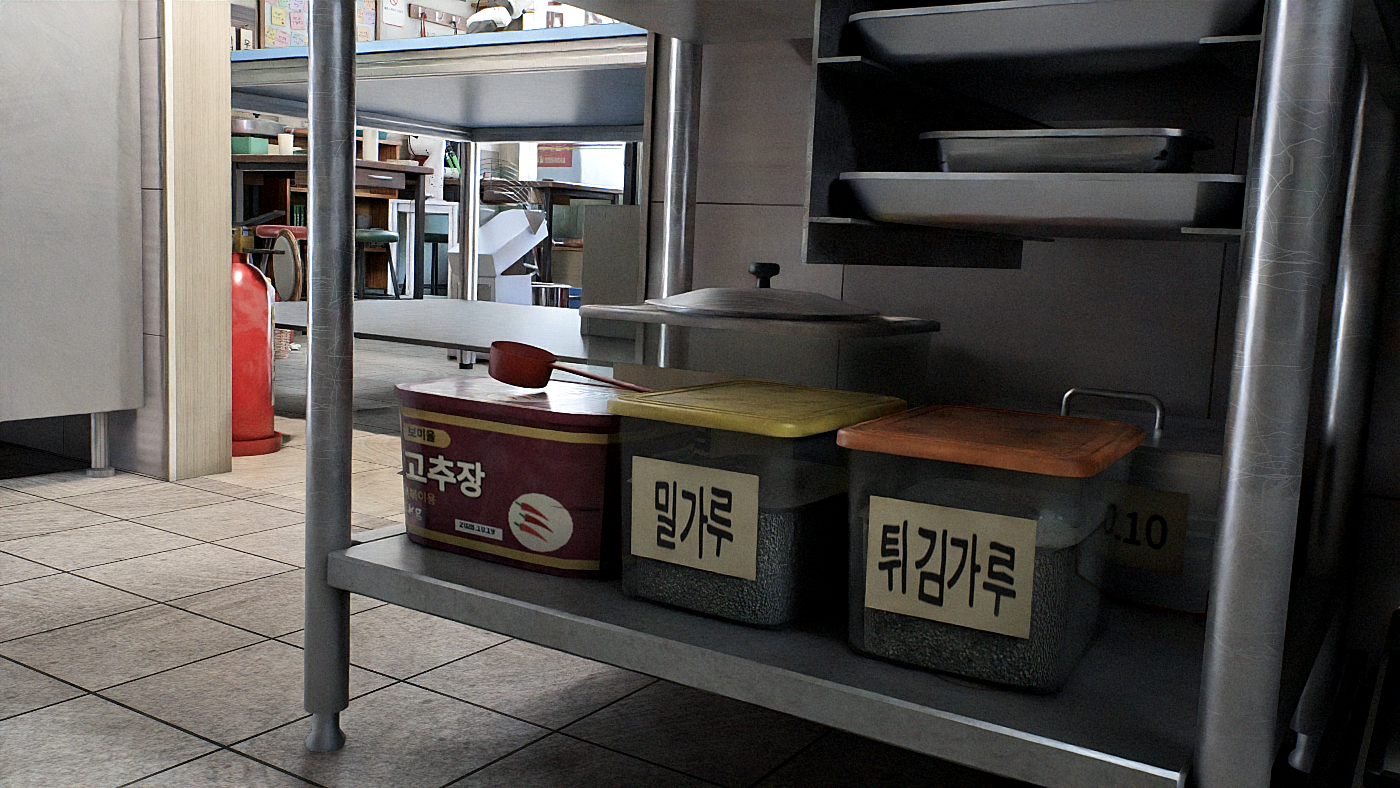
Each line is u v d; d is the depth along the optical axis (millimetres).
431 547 1021
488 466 970
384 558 980
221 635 1305
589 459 929
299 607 1412
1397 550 1078
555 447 933
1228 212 675
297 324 2623
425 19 6393
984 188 726
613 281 2668
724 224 1431
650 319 1141
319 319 979
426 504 1017
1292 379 597
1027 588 727
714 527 843
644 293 1495
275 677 1190
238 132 5029
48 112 1898
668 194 1404
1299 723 1081
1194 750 648
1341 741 861
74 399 1980
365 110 3476
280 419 2776
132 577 1502
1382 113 1010
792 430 801
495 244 4232
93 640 1273
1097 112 964
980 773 1044
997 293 1257
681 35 1309
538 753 1042
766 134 1392
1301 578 1056
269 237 4645
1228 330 1139
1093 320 1206
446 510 1003
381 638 1317
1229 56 670
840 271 1353
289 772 985
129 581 1484
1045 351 1234
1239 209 694
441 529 1009
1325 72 579
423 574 940
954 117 959
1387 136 1010
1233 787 623
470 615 908
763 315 1105
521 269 4363
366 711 1116
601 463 930
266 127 5038
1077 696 742
